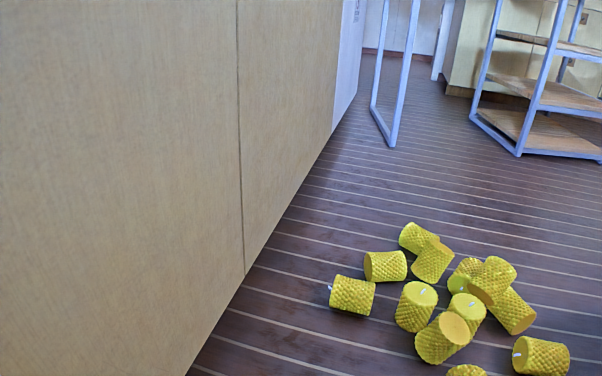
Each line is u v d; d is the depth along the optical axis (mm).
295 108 684
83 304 230
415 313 555
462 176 1133
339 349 547
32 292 186
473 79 2043
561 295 654
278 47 523
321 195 981
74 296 220
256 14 422
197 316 421
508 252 781
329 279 691
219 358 521
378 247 787
